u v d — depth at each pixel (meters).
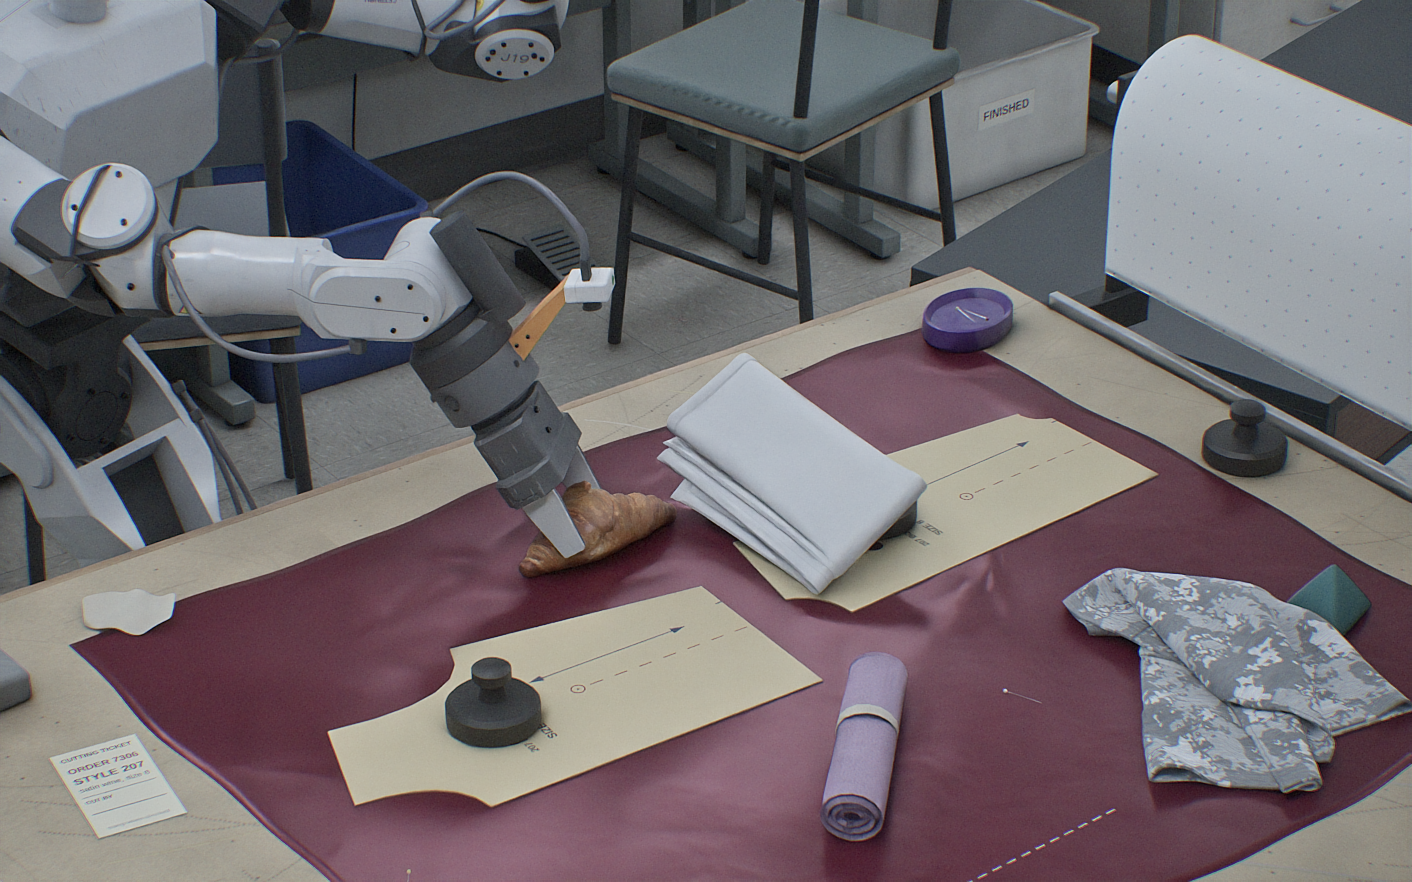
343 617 2.680
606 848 2.391
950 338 3.076
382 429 4.856
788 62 4.837
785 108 4.682
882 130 5.490
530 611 2.685
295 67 5.149
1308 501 2.832
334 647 2.639
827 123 4.670
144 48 2.914
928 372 3.053
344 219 5.192
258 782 2.471
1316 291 2.893
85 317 3.083
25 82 2.829
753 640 2.639
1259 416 2.868
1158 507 2.825
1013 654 2.619
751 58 4.852
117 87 2.885
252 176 5.217
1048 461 2.896
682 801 2.443
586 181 5.646
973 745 2.505
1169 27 5.623
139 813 2.436
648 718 2.540
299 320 4.176
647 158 5.731
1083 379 3.039
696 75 4.796
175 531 3.190
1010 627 2.655
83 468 3.090
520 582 2.726
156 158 2.967
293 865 2.378
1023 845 2.389
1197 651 2.568
